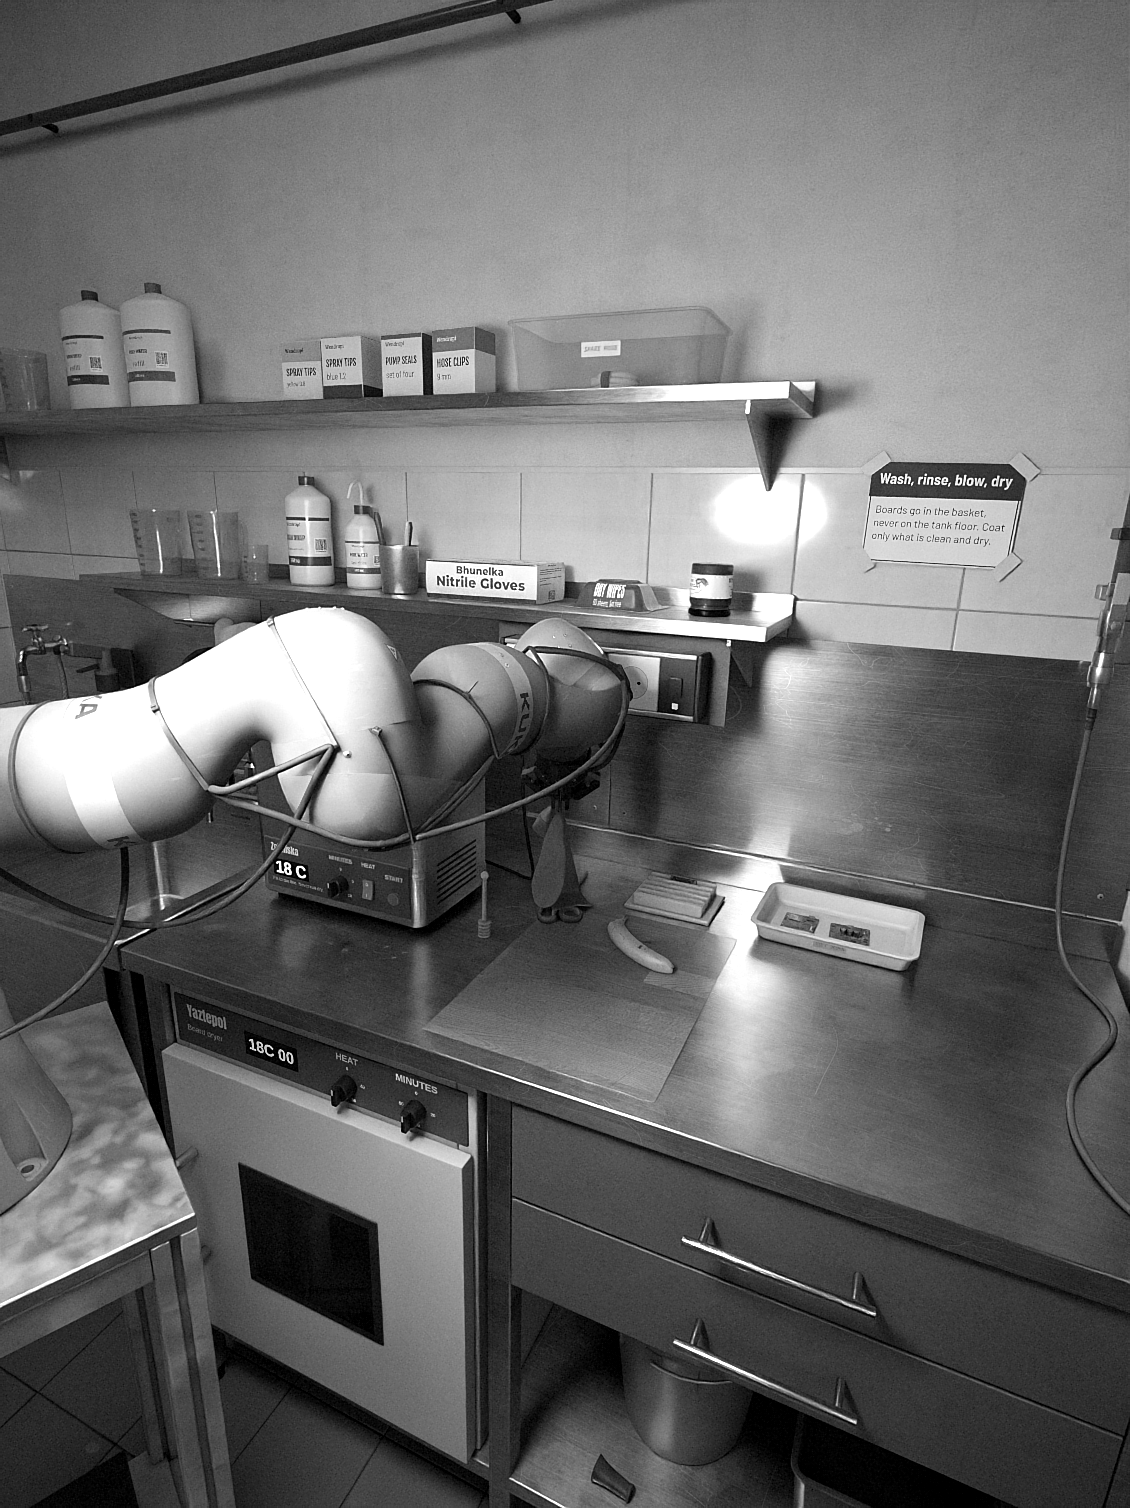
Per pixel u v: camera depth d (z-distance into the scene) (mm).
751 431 1141
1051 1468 806
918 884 1359
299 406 1357
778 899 1405
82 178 1700
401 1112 1060
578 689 964
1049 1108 927
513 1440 1173
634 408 1182
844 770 1353
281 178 1512
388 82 1385
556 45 1262
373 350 1402
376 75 1390
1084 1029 1077
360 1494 1311
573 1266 1005
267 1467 1344
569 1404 1283
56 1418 1408
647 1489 1173
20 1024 718
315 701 676
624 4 1210
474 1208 1086
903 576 1251
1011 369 1129
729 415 1229
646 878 1496
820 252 1187
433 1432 1199
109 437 1853
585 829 1571
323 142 1460
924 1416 851
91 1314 1591
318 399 1339
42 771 639
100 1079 901
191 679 672
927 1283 810
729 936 1294
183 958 1186
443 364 1320
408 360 1352
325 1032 1067
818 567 1298
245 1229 1263
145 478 1839
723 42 1171
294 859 1324
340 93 1424
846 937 1290
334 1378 1270
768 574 1332
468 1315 1116
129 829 672
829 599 1303
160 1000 1236
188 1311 761
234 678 671
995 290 1114
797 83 1147
